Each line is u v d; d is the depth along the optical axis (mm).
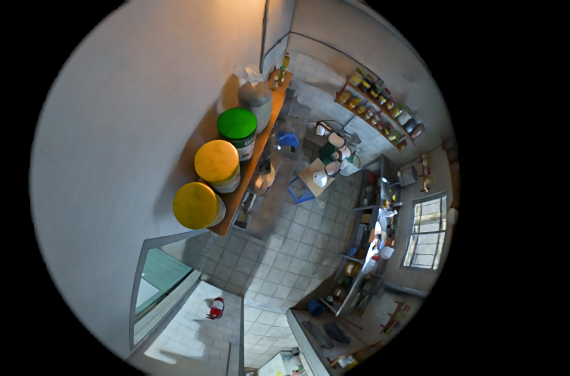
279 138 1905
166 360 317
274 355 1613
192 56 281
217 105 585
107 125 171
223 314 1437
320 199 2609
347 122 1896
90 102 109
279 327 1931
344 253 2330
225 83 543
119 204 273
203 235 2449
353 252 2134
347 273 1905
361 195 2427
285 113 2033
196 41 249
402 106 809
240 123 534
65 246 93
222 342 844
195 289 1835
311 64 1318
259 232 1637
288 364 1093
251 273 2289
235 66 531
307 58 1258
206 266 2310
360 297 1267
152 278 1358
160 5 76
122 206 286
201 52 299
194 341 724
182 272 1968
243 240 2438
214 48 333
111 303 212
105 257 227
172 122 371
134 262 374
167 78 259
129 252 341
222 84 525
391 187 1767
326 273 2244
